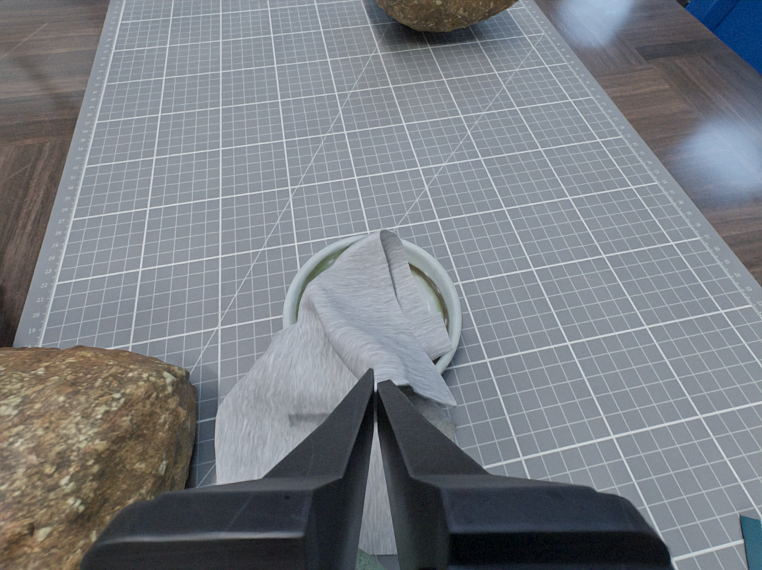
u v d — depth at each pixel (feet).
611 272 0.684
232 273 0.678
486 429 0.551
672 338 0.622
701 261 0.696
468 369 0.594
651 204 0.763
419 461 0.225
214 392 0.575
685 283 0.673
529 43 1.046
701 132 0.882
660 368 0.597
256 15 1.110
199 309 0.643
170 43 1.035
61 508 0.332
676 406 0.569
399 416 0.283
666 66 1.009
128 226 0.729
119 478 0.379
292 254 0.699
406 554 0.238
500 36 1.063
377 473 0.518
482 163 0.818
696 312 0.646
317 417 0.506
